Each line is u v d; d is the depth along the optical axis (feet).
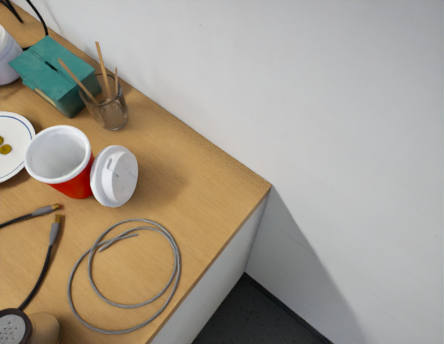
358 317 2.837
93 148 2.135
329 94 1.215
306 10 1.028
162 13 1.505
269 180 2.030
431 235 1.431
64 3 2.076
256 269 3.975
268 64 1.303
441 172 1.152
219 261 2.124
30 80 2.090
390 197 1.420
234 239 2.099
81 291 1.795
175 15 1.456
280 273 3.414
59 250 1.880
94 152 2.124
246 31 1.252
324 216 1.916
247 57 1.352
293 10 1.057
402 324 2.338
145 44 1.801
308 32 1.081
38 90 2.162
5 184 2.037
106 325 1.729
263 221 2.624
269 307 4.540
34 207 1.979
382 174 1.347
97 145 2.144
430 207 1.311
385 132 1.179
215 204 1.987
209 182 2.043
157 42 1.709
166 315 1.748
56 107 2.198
